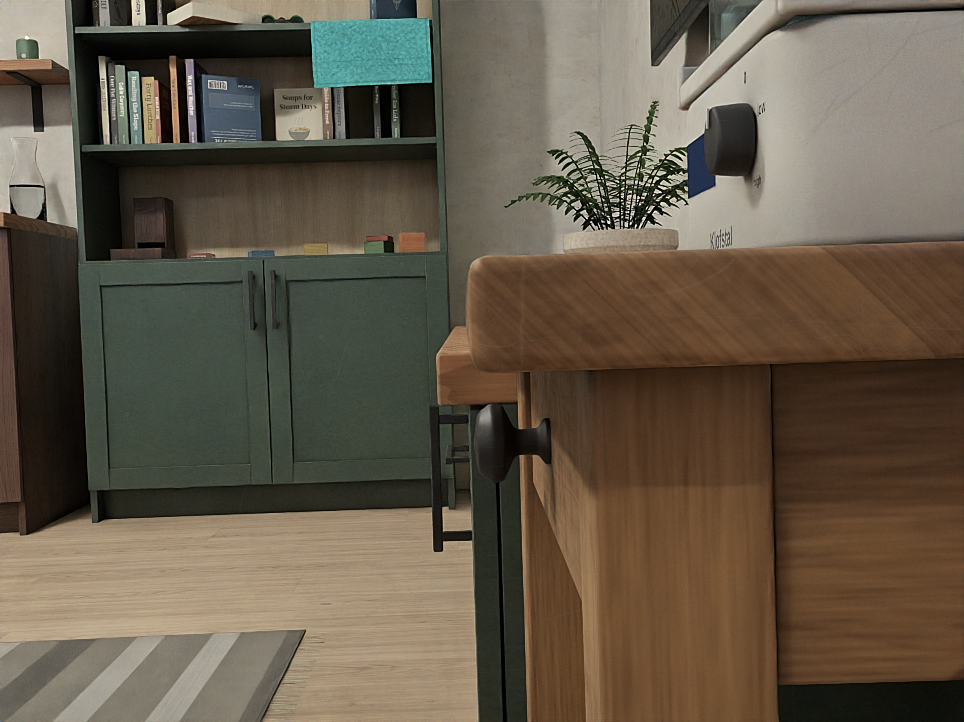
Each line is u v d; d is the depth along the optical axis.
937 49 0.406
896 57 0.406
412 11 3.091
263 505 3.070
